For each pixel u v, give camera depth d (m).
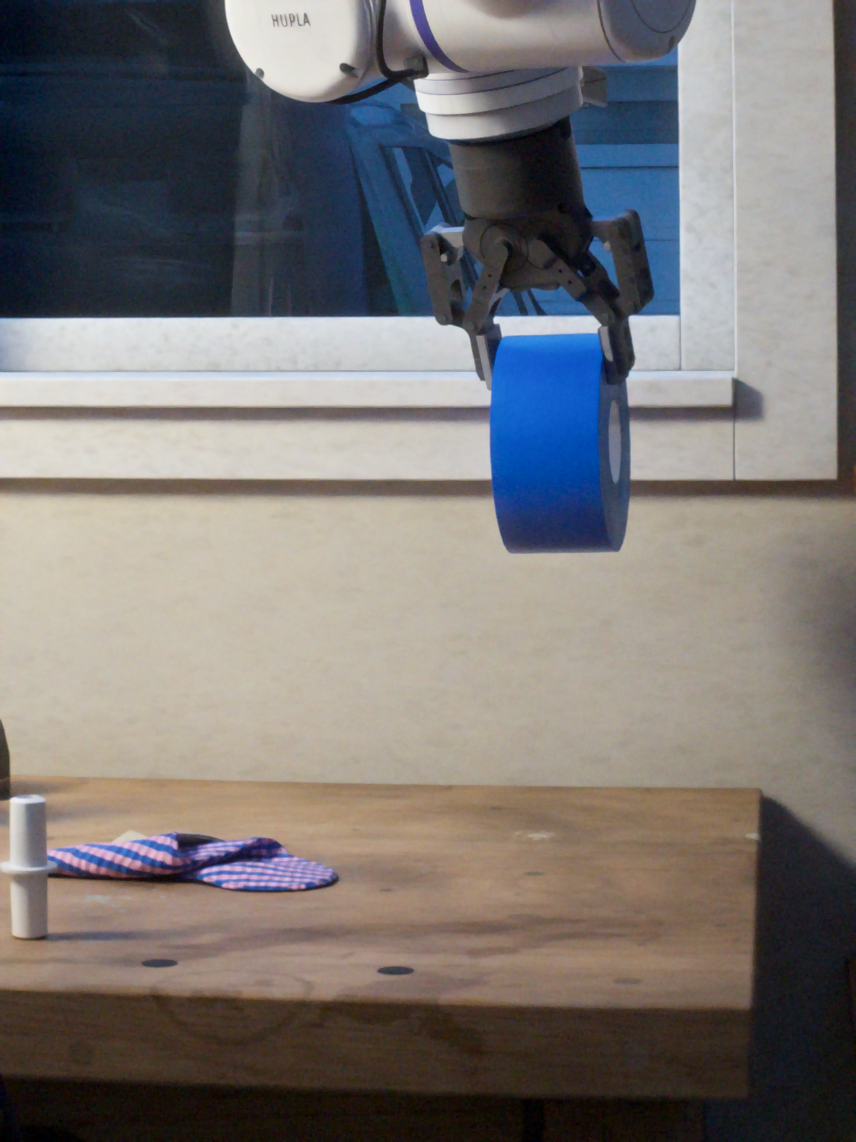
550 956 1.473
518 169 1.735
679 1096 1.368
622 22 1.502
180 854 1.666
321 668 2.028
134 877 1.688
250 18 1.616
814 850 1.972
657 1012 1.370
